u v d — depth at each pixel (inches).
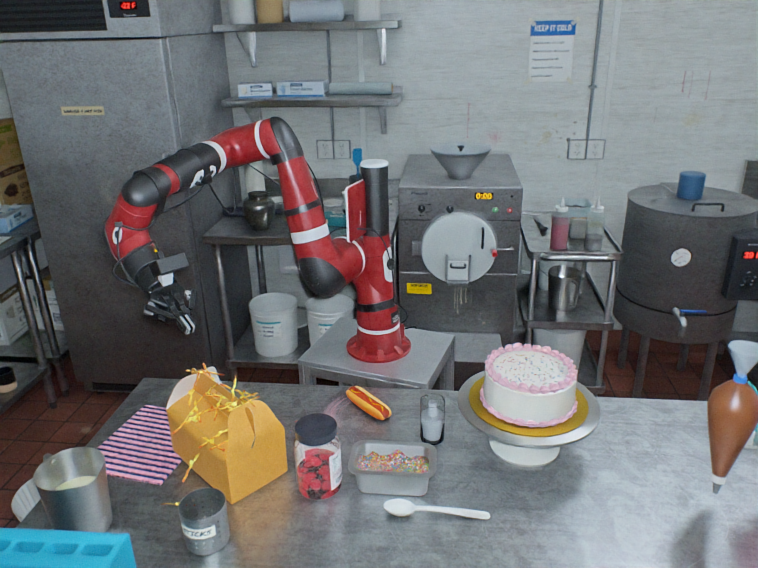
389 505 47.90
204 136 114.91
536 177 128.10
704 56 116.07
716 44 115.09
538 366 52.37
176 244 110.38
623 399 61.01
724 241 104.81
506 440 48.46
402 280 110.37
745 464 51.89
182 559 44.08
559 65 119.44
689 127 121.09
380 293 75.26
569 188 128.19
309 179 66.78
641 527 45.82
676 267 107.97
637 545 44.29
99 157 105.78
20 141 106.29
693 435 55.59
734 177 123.69
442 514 47.48
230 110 128.13
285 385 64.78
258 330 121.03
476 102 123.80
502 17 117.42
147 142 103.81
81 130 104.31
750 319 134.50
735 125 120.02
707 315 110.54
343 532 46.05
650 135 122.47
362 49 122.31
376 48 122.06
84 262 113.87
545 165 126.97
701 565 42.56
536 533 45.53
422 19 119.13
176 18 102.25
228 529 45.45
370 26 110.63
